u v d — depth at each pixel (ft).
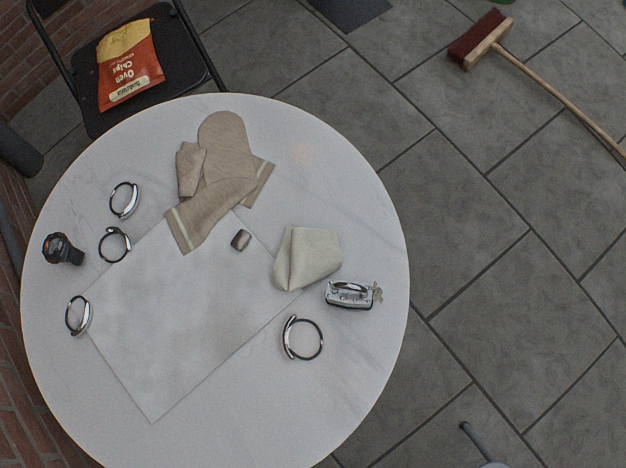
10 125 5.868
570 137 5.121
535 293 4.693
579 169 5.007
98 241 2.654
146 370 2.422
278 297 2.472
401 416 4.492
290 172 2.665
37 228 2.718
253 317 2.455
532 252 4.809
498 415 4.410
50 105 5.858
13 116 5.875
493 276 4.779
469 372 4.553
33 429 2.619
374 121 5.342
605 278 4.663
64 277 2.613
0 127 4.592
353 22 5.737
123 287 2.553
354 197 2.596
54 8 3.669
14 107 5.763
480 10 5.693
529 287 4.715
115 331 2.491
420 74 5.467
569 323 4.577
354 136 5.311
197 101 2.846
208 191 2.639
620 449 4.147
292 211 2.603
